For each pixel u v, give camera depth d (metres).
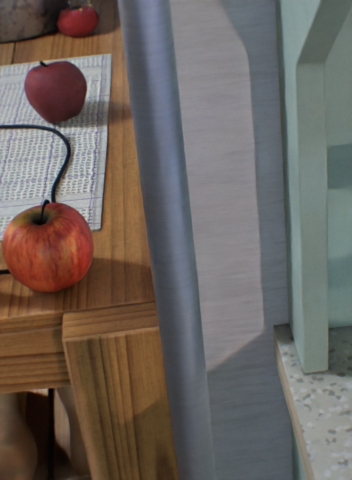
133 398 0.773
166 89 0.418
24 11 1.288
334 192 0.657
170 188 0.443
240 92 0.628
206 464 0.539
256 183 0.665
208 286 0.706
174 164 0.438
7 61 1.251
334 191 0.656
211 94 0.627
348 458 0.604
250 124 0.641
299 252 0.631
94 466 0.809
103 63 1.203
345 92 0.618
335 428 0.628
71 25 1.282
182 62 0.614
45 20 1.312
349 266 0.690
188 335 0.488
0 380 0.800
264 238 0.689
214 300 0.713
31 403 1.233
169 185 0.442
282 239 0.691
